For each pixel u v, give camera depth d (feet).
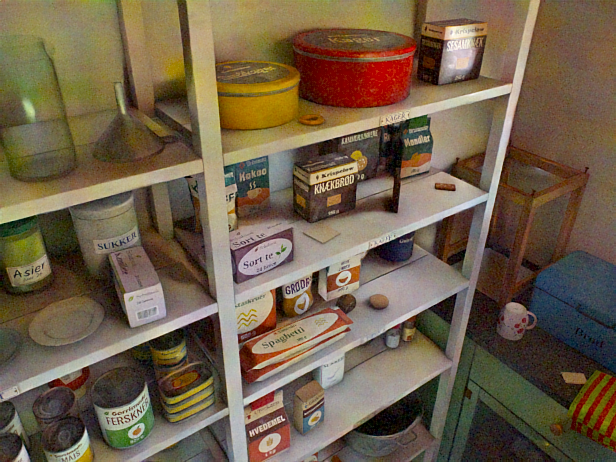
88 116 3.048
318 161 3.756
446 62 3.623
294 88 2.931
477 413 5.897
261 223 3.282
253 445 4.051
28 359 2.577
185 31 2.240
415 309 4.346
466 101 3.539
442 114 5.096
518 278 5.902
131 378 3.176
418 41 4.393
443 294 4.522
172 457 4.266
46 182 2.270
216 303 2.978
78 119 3.000
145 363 3.779
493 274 5.973
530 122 5.721
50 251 3.344
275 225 3.261
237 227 3.509
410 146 4.297
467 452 5.862
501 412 5.171
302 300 4.190
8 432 2.850
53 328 2.752
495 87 3.674
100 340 2.699
